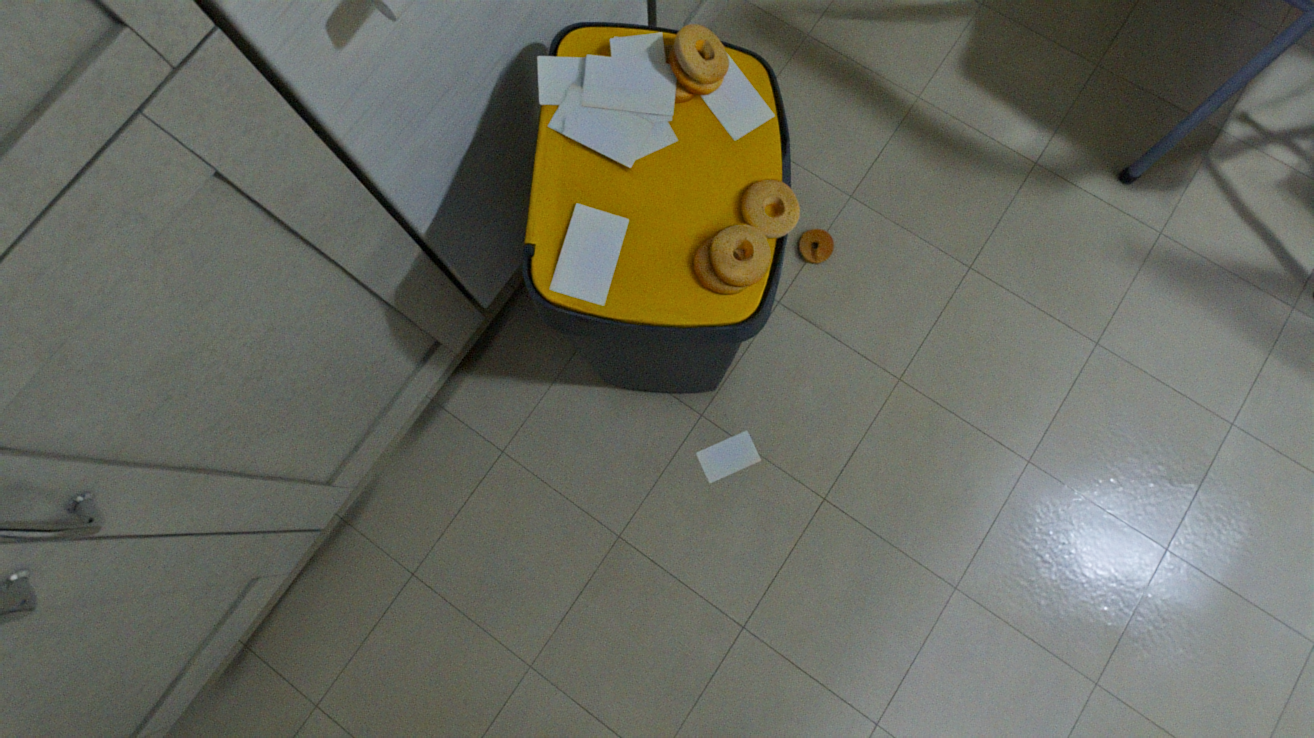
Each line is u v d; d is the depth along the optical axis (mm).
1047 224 1141
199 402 606
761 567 1034
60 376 471
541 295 622
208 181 483
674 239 647
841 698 990
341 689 1016
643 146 661
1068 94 1192
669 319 628
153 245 475
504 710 1002
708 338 649
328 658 1026
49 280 417
